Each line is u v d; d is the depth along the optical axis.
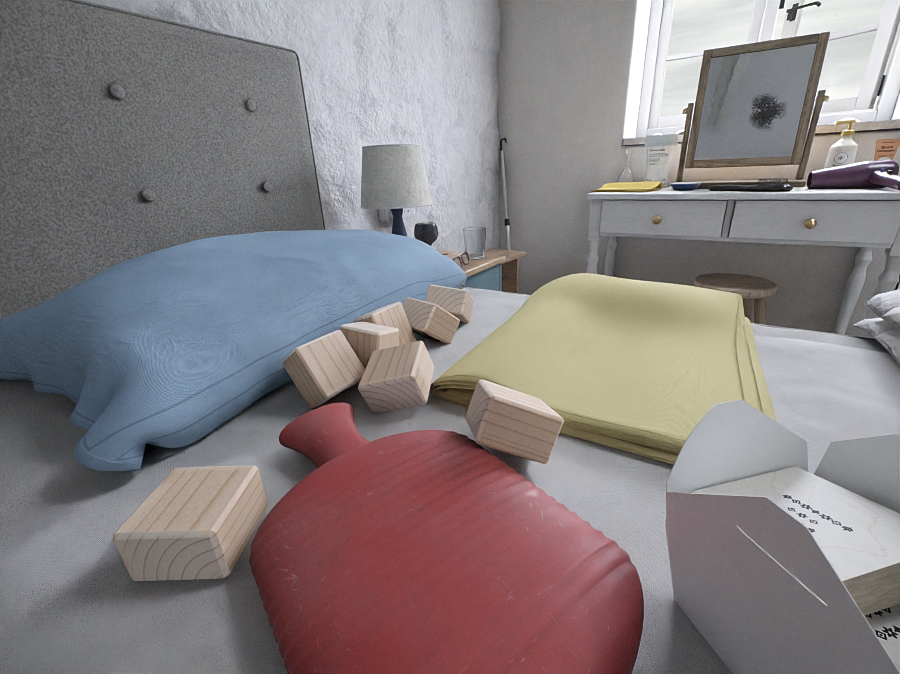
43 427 0.488
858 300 1.587
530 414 0.357
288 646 0.224
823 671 0.166
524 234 2.220
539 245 2.196
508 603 0.224
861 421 0.433
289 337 0.525
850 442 0.253
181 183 0.879
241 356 0.471
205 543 0.274
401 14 1.406
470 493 0.300
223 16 0.946
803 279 1.654
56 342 0.486
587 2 1.725
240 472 0.326
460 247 1.979
